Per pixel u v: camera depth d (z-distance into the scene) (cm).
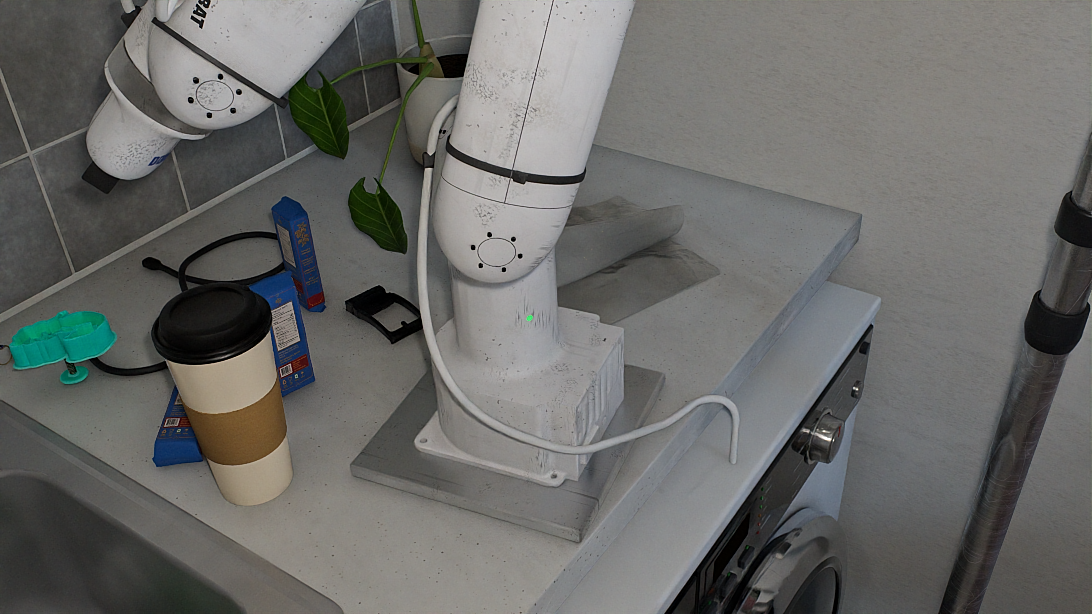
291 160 128.3
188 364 70.2
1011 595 127.0
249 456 76.5
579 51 53.4
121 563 81.9
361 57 133.6
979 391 115.1
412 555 74.9
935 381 117.8
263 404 74.9
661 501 88.0
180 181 115.7
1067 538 118.1
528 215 58.8
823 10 103.5
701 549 83.8
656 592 80.1
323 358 94.8
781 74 109.7
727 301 99.6
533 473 78.6
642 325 97.0
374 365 93.7
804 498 112.2
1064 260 72.5
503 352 76.3
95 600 90.7
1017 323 108.4
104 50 103.1
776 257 105.7
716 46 112.5
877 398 123.8
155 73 59.0
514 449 78.0
